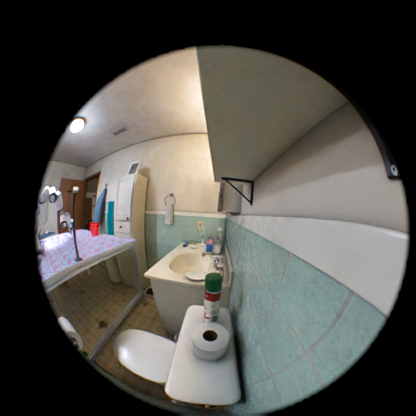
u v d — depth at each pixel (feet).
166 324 2.203
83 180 3.945
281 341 0.331
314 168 0.315
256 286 0.834
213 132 0.439
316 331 0.186
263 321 0.576
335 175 0.217
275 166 0.668
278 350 0.313
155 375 0.542
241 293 1.262
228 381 0.394
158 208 4.704
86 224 5.885
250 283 0.994
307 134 0.291
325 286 0.231
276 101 0.181
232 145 0.557
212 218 4.823
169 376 0.353
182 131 3.938
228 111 0.284
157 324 2.870
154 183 4.522
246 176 1.091
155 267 2.328
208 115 0.311
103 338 0.826
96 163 3.917
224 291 2.045
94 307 1.934
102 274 4.284
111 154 3.984
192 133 4.187
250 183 1.322
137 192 3.868
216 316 1.167
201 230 4.884
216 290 1.088
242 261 1.425
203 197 4.704
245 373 0.468
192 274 2.266
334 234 0.220
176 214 4.738
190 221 4.816
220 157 0.730
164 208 4.715
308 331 0.219
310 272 0.318
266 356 0.371
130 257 3.959
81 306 1.364
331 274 0.209
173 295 2.044
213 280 1.073
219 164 0.859
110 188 4.380
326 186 0.270
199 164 4.477
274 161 0.675
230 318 1.361
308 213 0.382
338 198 0.222
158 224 4.790
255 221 0.996
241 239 1.616
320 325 0.184
